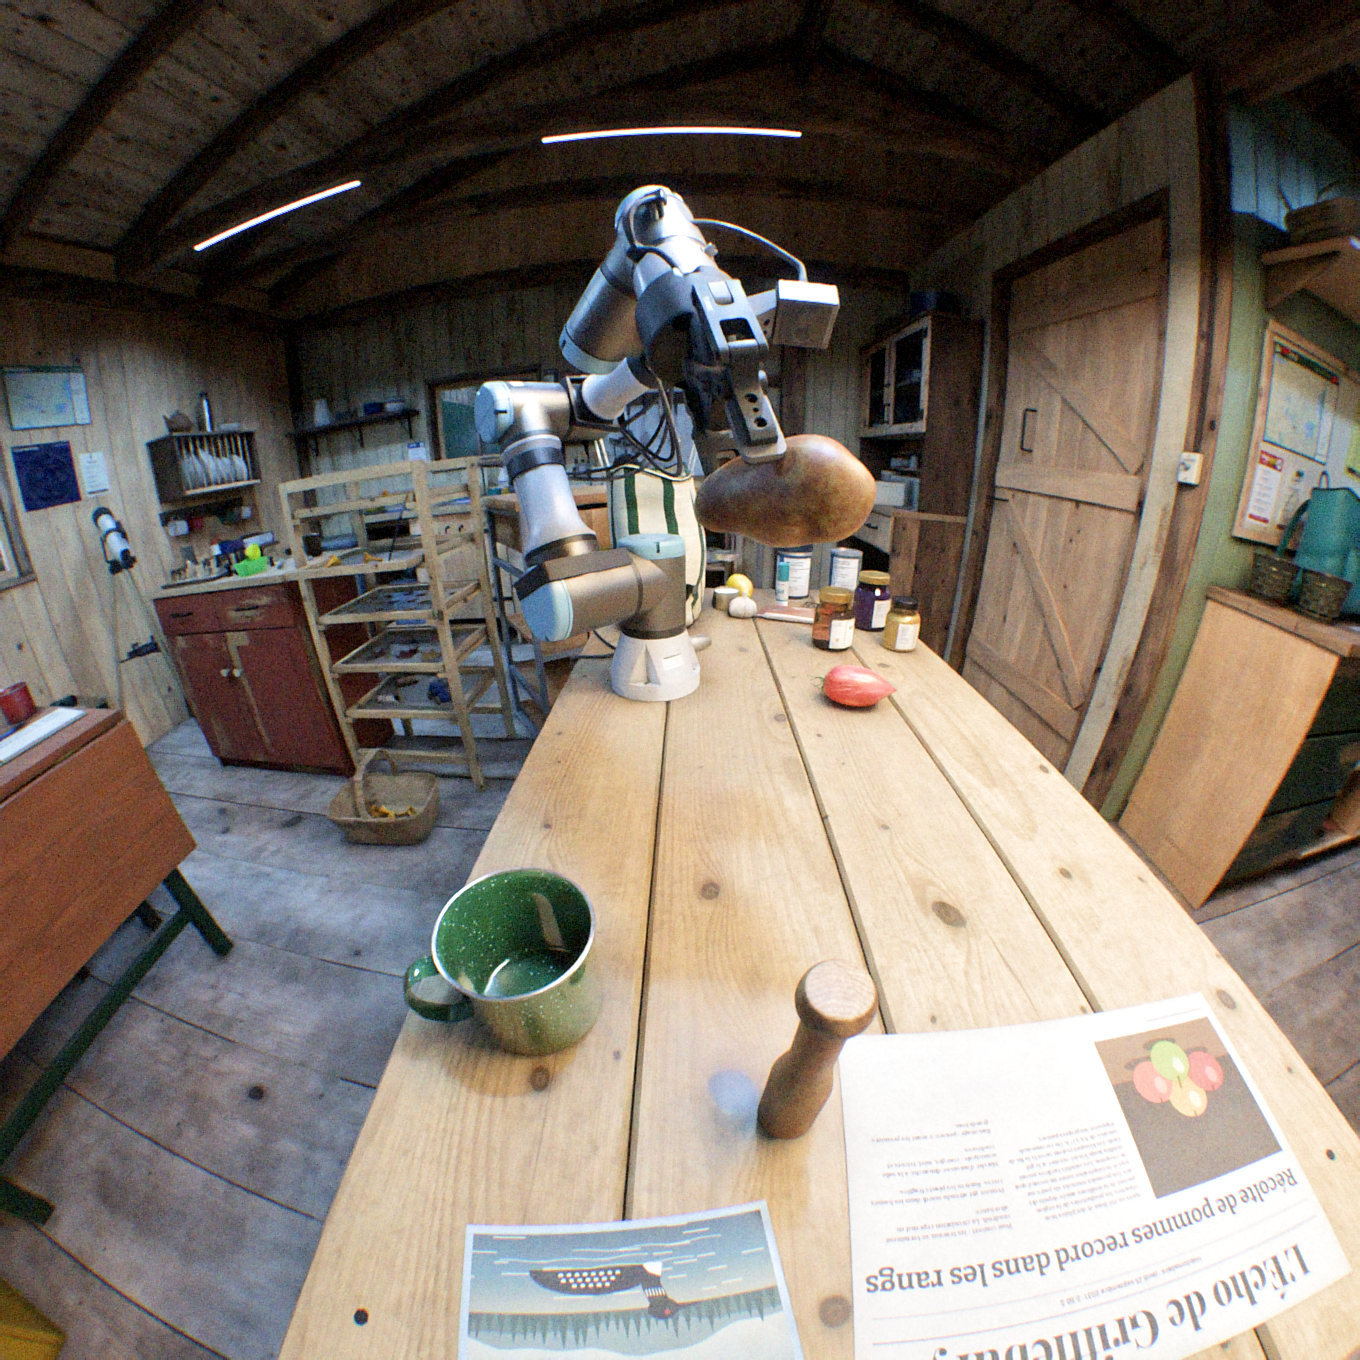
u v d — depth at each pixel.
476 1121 0.201
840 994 0.147
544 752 0.541
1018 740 0.544
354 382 2.776
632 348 0.384
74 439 1.265
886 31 1.381
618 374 0.494
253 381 2.332
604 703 0.647
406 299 2.523
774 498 0.232
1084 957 0.271
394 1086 0.211
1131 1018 0.220
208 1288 0.312
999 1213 0.144
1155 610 1.136
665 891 0.364
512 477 0.525
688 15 1.272
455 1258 0.136
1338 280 0.488
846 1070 0.230
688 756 0.534
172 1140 0.509
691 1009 0.273
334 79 1.063
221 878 1.180
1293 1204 0.085
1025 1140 0.174
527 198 1.690
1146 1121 0.161
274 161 1.318
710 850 0.405
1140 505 1.148
